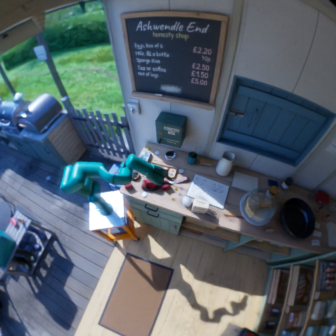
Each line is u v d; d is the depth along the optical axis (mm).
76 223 2062
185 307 1490
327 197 1038
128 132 1949
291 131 913
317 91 593
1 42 302
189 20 599
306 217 1032
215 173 1316
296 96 688
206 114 1062
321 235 948
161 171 937
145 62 882
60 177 2499
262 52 600
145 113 1258
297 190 1181
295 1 291
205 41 667
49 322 1347
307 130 841
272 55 587
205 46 689
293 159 1078
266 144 1081
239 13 485
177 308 1490
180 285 1625
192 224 1512
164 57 819
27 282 1602
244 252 1656
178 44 728
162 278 1673
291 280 1113
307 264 1072
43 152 2195
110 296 1574
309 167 1005
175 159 1412
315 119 743
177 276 1680
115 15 667
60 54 8318
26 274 1537
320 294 731
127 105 1250
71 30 7675
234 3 452
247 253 1646
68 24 7606
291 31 437
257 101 872
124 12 644
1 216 1626
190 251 1823
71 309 1472
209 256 1775
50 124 1936
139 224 2031
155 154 1453
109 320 1423
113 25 726
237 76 767
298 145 964
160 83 978
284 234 1004
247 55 649
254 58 645
